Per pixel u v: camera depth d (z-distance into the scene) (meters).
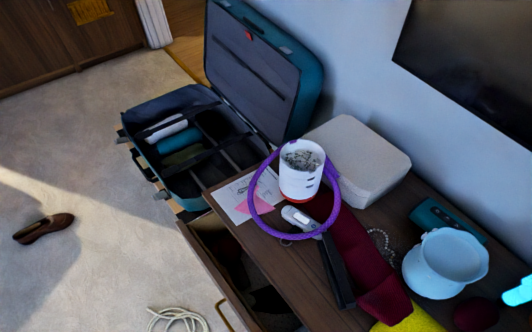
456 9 0.631
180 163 1.322
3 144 2.186
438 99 0.841
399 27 0.820
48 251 1.790
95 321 1.599
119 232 1.842
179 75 2.512
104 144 2.172
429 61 0.734
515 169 0.777
